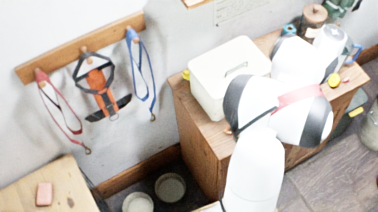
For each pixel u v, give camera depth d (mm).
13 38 929
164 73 1498
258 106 707
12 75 1029
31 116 1225
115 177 1967
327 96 1539
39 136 1337
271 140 712
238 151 706
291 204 2208
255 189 722
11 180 1439
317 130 697
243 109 717
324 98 724
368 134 2302
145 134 1809
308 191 2252
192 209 2131
